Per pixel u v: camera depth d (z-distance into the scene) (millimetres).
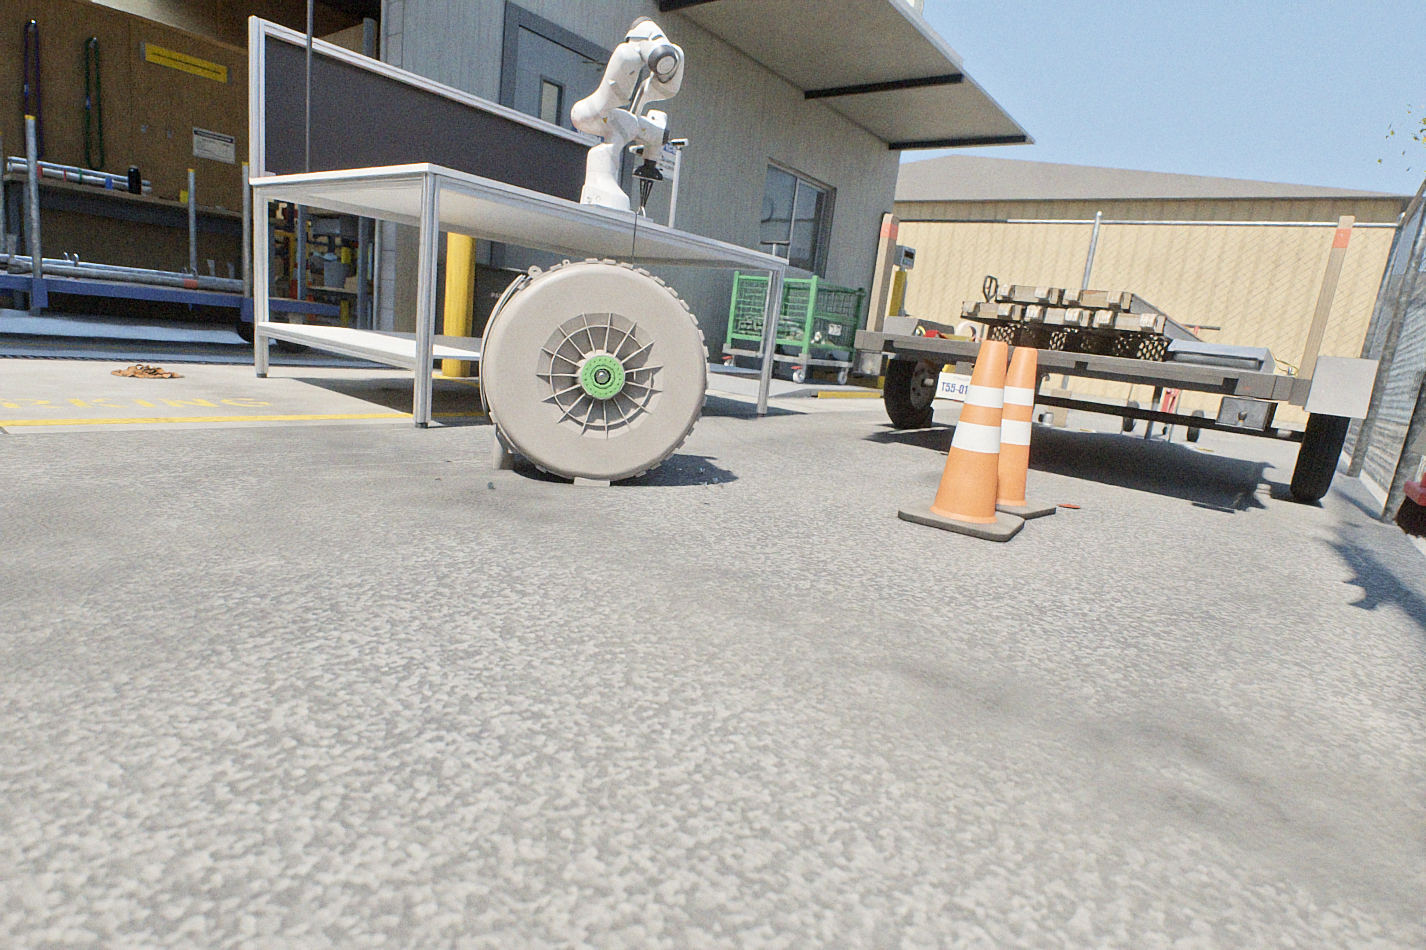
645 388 1772
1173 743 836
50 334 3729
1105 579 1486
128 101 5304
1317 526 2419
